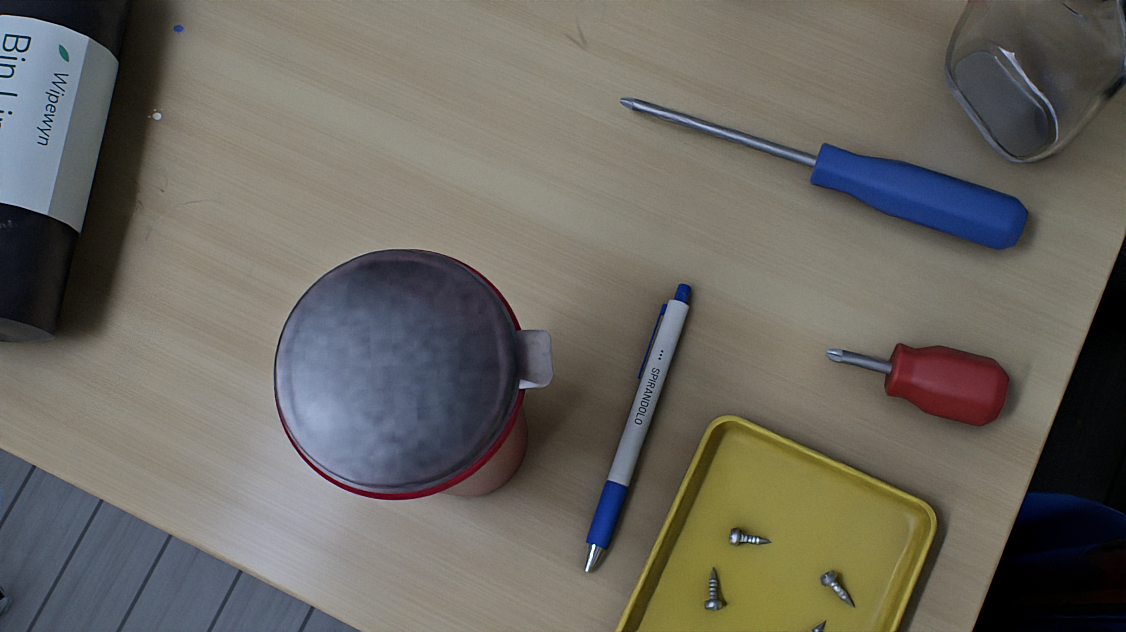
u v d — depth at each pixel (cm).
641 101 57.7
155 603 141.6
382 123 59.7
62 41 55.2
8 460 146.9
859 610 52.4
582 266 57.3
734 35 59.9
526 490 54.8
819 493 53.8
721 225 57.5
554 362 56.2
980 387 51.9
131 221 59.1
